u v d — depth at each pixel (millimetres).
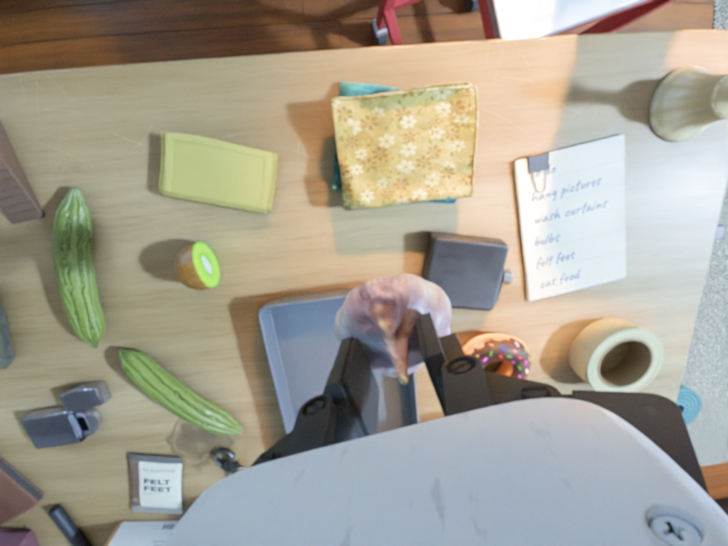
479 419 67
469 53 350
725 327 1324
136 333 419
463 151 344
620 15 532
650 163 392
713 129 385
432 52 348
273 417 465
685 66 364
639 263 428
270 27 961
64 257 354
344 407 111
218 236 390
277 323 421
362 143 343
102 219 378
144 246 389
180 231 386
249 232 391
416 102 330
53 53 949
